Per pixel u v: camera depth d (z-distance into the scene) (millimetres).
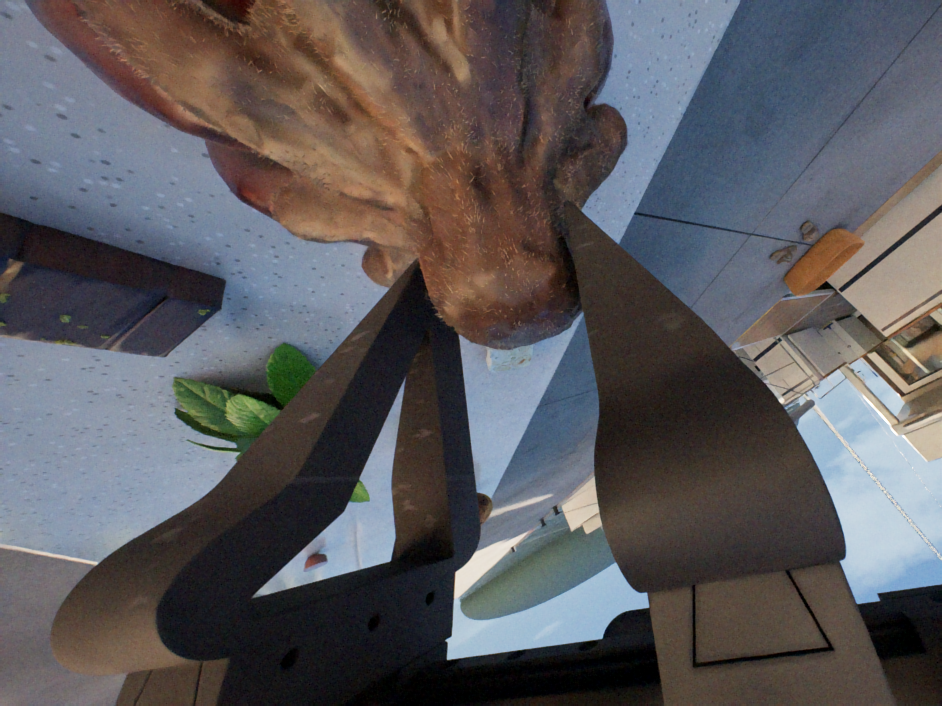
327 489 52
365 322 69
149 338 146
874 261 3464
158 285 136
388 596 58
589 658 53
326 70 58
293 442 53
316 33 51
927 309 3198
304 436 53
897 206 3254
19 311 118
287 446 53
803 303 3401
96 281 122
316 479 51
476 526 81
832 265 2297
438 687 57
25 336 124
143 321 139
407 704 56
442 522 74
